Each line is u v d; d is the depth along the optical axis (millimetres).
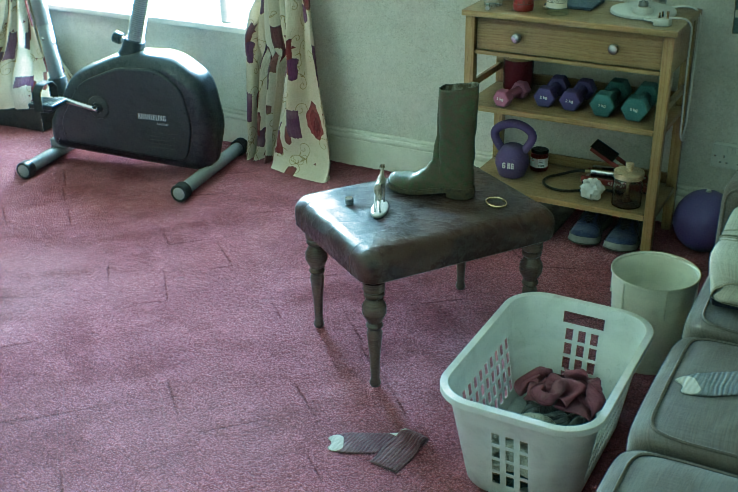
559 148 3853
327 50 4183
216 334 3072
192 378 2855
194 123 4058
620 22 3218
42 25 4174
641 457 1818
